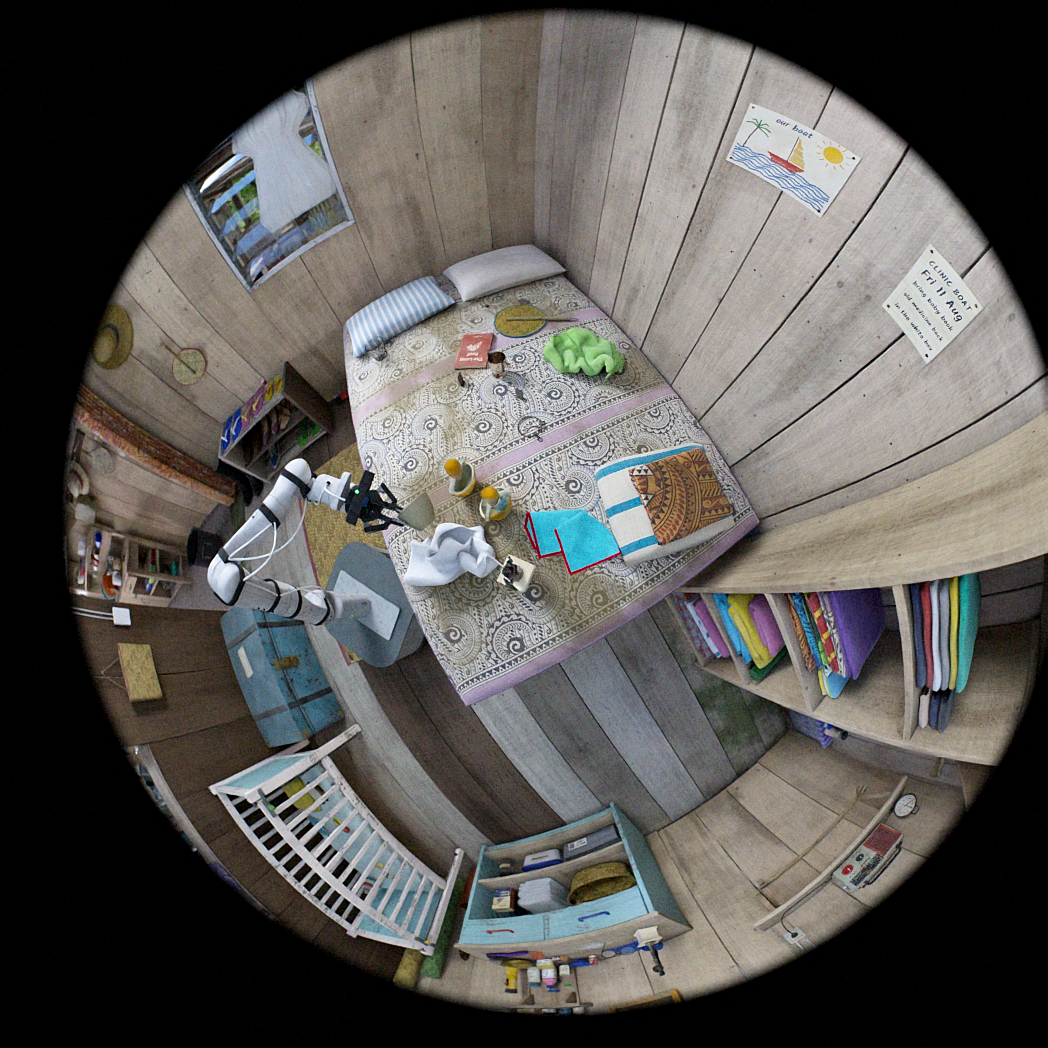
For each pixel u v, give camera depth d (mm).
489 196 856
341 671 1121
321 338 1074
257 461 1216
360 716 1064
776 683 730
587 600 818
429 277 1055
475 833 914
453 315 1071
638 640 1298
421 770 1019
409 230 841
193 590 1005
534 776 1074
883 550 298
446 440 912
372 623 942
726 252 508
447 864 781
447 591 793
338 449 1433
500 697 1185
